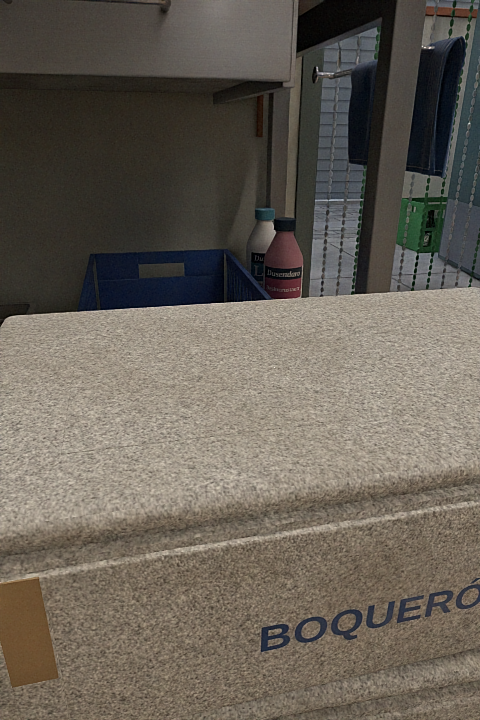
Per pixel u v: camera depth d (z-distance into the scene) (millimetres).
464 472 277
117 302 1159
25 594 238
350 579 290
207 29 582
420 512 278
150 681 285
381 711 336
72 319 468
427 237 2940
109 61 574
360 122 950
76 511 236
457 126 3049
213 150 1218
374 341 424
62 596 244
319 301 524
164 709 297
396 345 417
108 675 276
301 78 1195
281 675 309
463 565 308
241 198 1276
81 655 266
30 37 550
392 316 482
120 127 1157
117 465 266
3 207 1171
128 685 282
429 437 294
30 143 1133
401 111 668
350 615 302
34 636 249
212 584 267
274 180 1206
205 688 298
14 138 1122
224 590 271
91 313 483
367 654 320
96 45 566
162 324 456
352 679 330
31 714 271
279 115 1152
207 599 270
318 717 329
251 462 270
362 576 291
